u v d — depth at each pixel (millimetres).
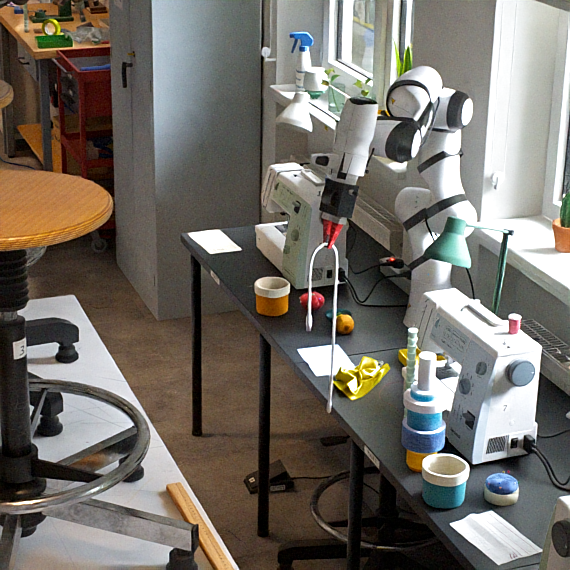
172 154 5560
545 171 4001
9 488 2310
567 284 3537
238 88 5562
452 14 3998
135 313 5869
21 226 2058
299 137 5577
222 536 4266
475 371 3146
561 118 3891
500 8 3764
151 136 5544
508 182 3969
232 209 5739
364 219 4835
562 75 3853
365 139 3225
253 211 5776
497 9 3762
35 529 2372
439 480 2989
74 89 6329
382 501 3952
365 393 3522
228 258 4422
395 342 3837
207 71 5490
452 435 3259
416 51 4247
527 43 3832
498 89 3850
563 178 3965
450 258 3325
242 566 4115
